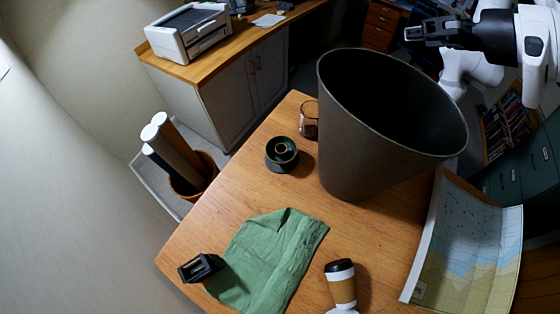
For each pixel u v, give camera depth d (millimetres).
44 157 230
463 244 378
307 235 403
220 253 389
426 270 351
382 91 362
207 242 400
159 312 224
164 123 656
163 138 596
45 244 105
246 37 945
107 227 333
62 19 349
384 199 463
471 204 440
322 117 298
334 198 466
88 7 452
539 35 51
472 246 370
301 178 493
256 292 346
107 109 883
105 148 944
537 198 444
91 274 162
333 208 453
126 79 925
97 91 765
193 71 787
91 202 347
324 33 1981
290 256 378
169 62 842
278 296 331
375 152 237
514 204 607
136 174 1180
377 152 234
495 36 108
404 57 2285
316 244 403
